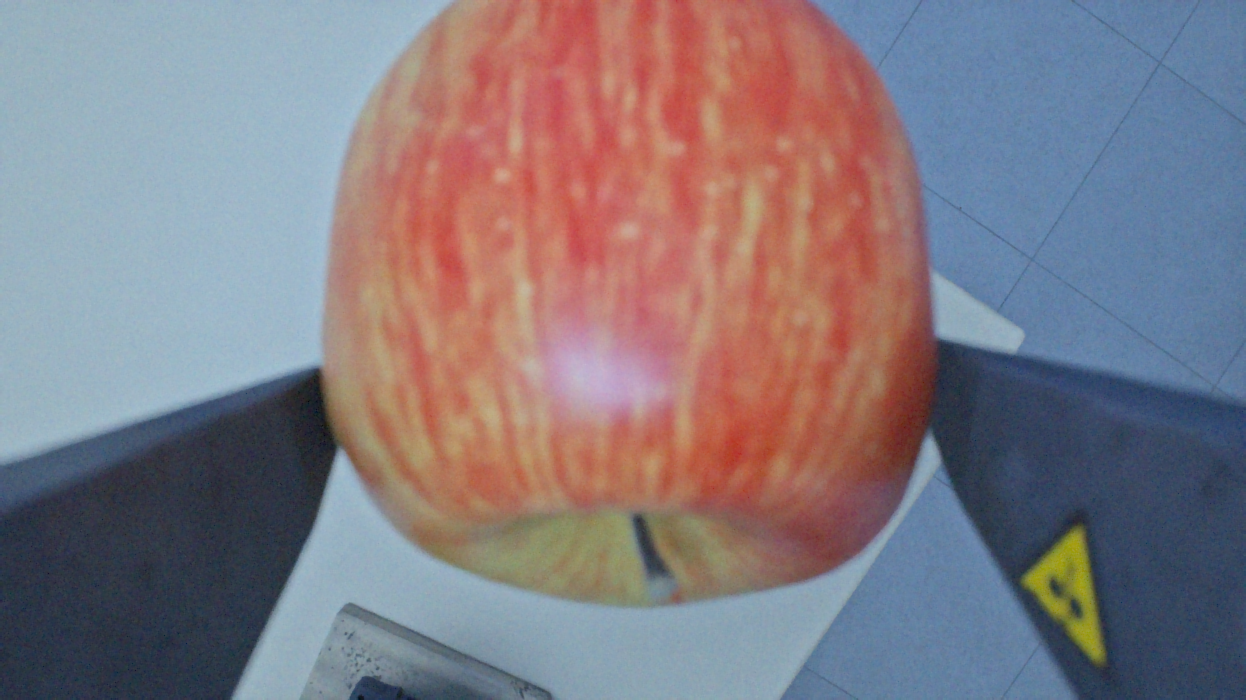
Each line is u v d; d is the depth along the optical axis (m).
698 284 0.069
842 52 0.087
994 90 1.065
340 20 0.324
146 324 0.331
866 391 0.075
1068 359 1.087
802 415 0.071
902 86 1.065
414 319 0.074
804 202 0.074
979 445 0.088
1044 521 0.079
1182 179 1.074
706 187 0.071
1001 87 1.065
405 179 0.078
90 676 0.061
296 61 0.325
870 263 0.076
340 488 0.335
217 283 0.330
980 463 0.089
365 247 0.080
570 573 0.105
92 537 0.061
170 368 0.332
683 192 0.071
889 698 1.114
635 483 0.071
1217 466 0.058
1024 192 1.074
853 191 0.078
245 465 0.080
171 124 0.326
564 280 0.069
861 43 1.061
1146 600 0.066
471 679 0.328
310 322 0.331
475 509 0.077
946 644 1.110
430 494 0.077
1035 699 1.116
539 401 0.069
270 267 0.330
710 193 0.071
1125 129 1.069
